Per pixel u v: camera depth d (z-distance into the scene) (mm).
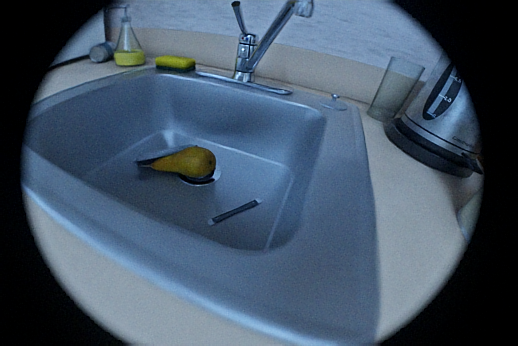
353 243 157
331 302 118
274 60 515
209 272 126
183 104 499
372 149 297
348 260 144
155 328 96
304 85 529
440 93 249
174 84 475
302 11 212
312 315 111
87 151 372
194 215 349
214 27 528
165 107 516
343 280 131
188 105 496
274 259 139
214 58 567
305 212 179
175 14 535
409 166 273
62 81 384
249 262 135
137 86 436
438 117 257
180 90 479
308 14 214
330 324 107
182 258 130
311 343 97
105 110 382
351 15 405
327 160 250
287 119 429
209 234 324
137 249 129
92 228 134
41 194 147
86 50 550
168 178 412
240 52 413
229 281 123
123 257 122
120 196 357
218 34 520
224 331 101
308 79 516
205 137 536
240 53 415
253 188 422
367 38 423
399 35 392
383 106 488
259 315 107
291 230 195
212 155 399
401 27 378
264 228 347
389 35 401
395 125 354
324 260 142
